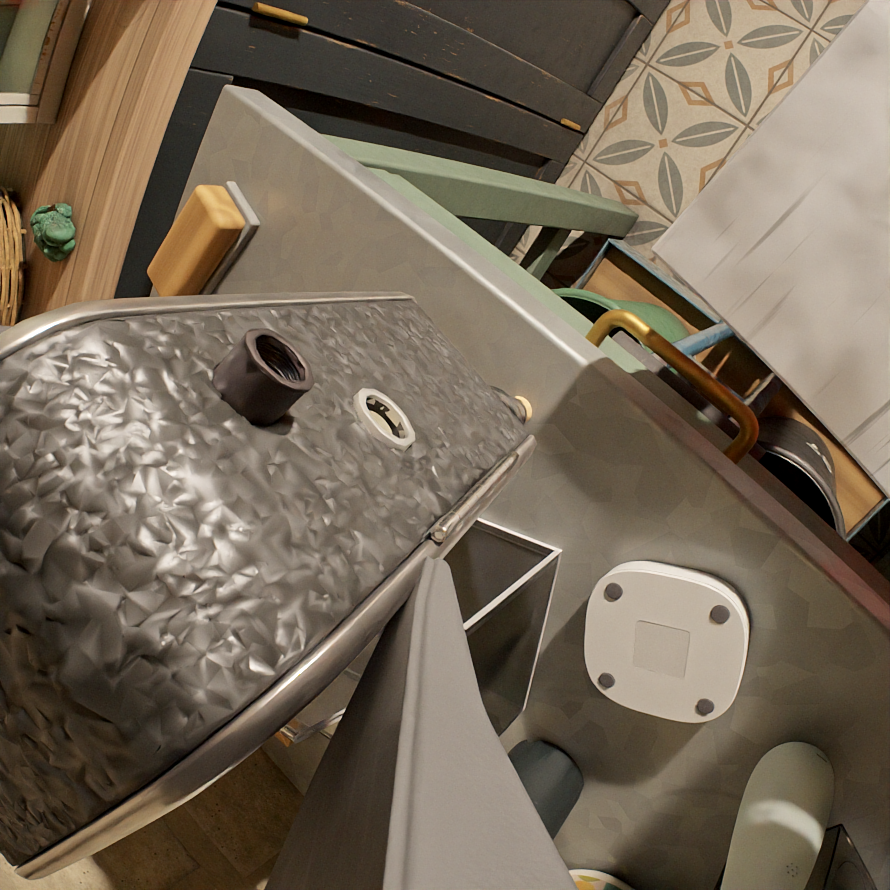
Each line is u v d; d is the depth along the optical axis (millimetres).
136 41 437
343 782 53
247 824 548
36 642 52
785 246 253
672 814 368
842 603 293
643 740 368
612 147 1090
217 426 65
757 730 328
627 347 534
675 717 337
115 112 465
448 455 102
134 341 63
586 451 351
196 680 52
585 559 365
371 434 89
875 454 250
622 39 904
